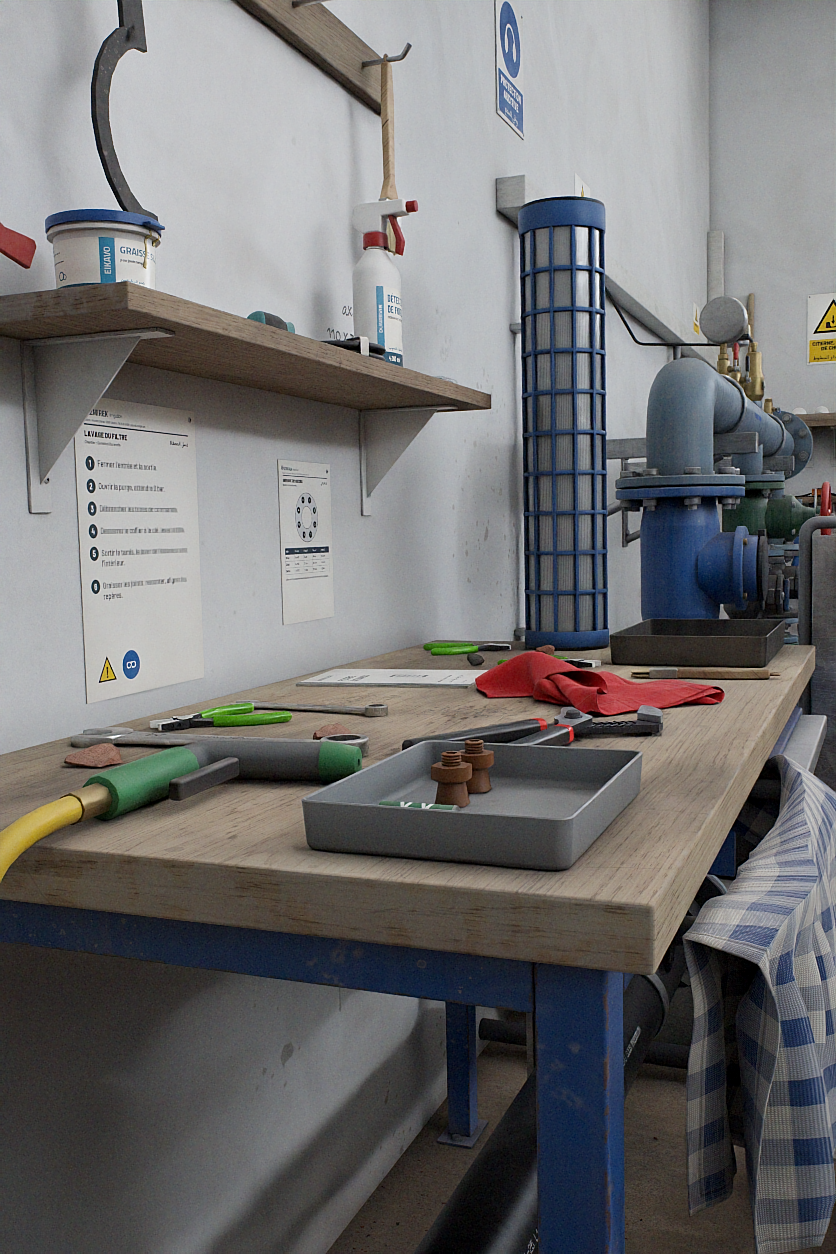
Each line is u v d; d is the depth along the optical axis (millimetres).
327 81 1614
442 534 2046
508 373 2385
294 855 668
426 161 1957
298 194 1539
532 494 1752
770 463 3242
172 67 1269
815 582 1819
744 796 913
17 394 1050
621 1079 645
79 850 692
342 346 1341
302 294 1553
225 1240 1398
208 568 1347
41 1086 1091
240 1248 1431
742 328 2518
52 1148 1106
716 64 4863
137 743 1023
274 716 1132
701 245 4728
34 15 1066
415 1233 1691
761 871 762
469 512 2175
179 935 706
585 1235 627
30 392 1060
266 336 1121
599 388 1734
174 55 1272
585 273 1700
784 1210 691
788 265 4829
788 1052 678
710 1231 1680
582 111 2920
